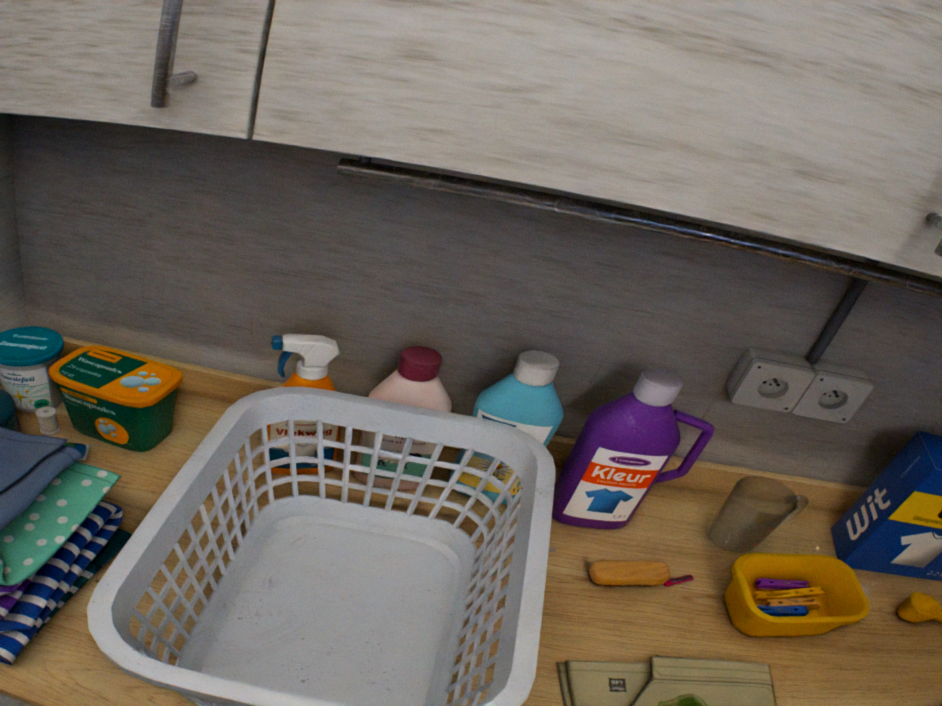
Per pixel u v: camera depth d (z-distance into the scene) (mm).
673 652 759
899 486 868
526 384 840
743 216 459
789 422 990
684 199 458
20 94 456
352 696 639
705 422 860
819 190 440
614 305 907
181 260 942
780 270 846
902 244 454
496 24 400
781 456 1031
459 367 998
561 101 427
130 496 840
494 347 970
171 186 873
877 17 361
